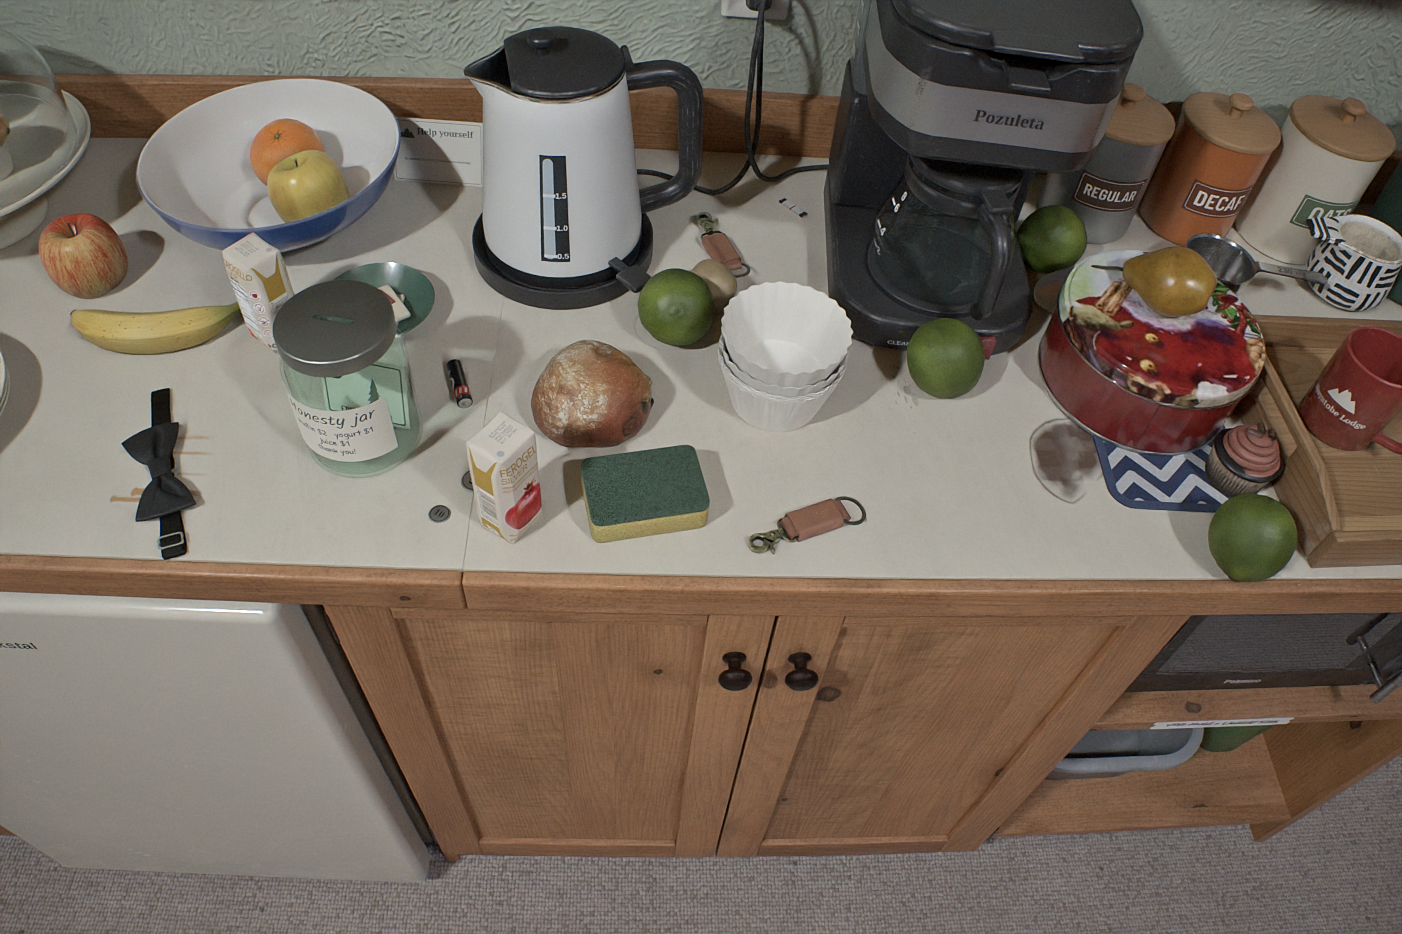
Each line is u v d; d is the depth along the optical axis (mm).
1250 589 827
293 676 882
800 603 806
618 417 839
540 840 1362
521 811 1274
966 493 866
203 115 997
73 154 942
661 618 868
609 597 790
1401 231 1056
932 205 872
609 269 963
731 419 896
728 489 848
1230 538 796
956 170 861
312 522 791
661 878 1498
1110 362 860
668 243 1040
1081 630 934
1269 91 1114
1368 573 847
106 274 907
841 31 1053
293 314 743
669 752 1127
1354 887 1558
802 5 1029
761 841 1372
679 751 1125
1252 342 890
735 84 1102
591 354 845
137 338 861
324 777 1078
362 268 950
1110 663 973
